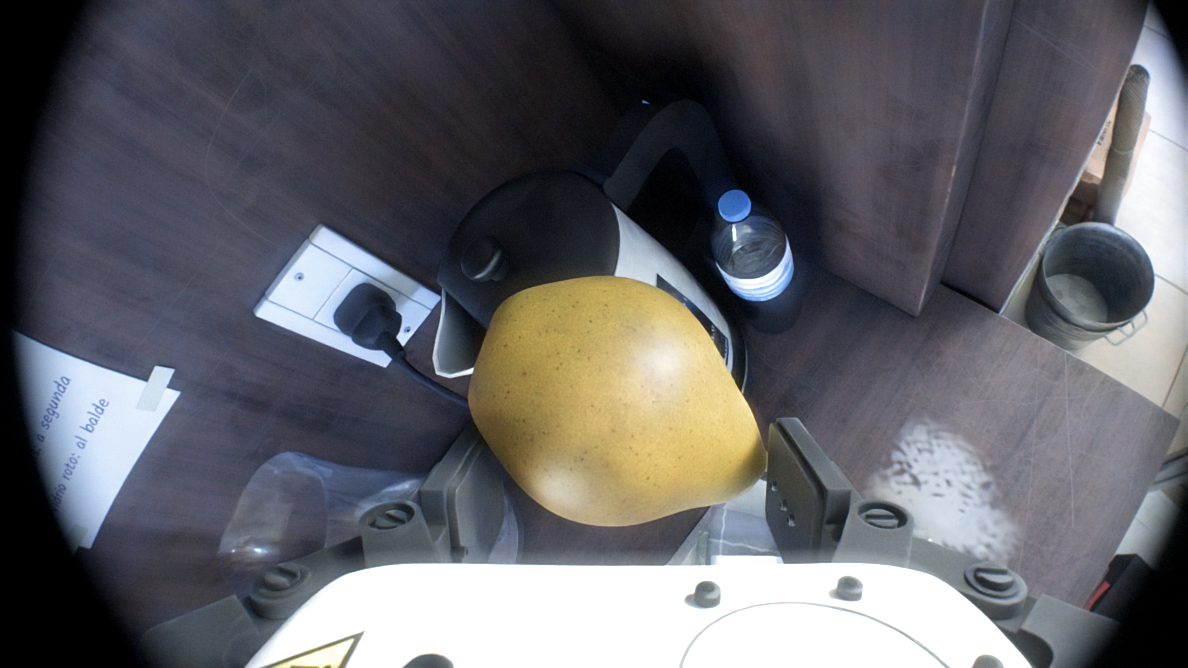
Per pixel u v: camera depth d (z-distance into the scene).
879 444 0.379
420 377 0.329
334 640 0.059
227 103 0.256
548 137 0.424
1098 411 0.327
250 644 0.076
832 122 0.273
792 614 0.063
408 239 0.379
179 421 0.315
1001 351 0.369
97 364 0.262
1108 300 1.015
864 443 0.384
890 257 0.352
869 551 0.087
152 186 0.248
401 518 0.100
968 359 0.377
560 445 0.111
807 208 0.376
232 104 0.258
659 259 0.309
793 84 0.268
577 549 0.436
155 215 0.255
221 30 0.238
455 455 0.121
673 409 0.115
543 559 0.444
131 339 0.272
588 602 0.067
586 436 0.110
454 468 0.115
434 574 0.074
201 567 0.375
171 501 0.333
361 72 0.299
